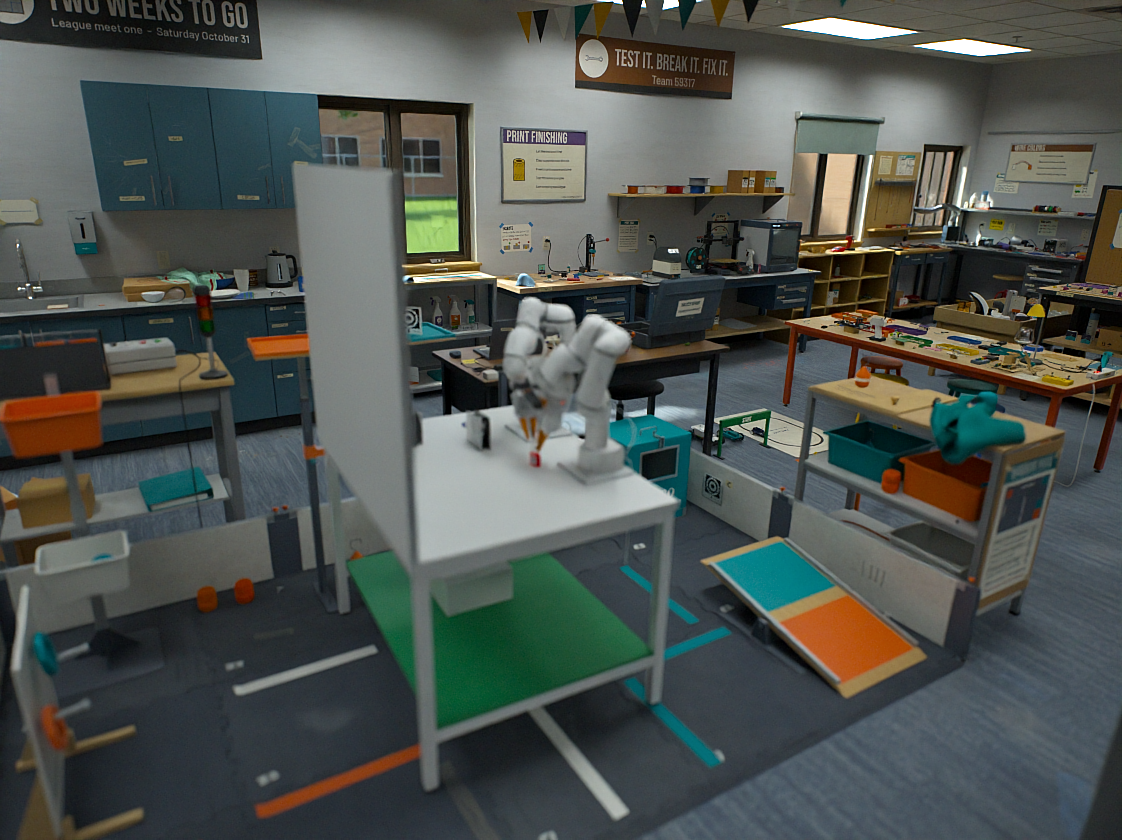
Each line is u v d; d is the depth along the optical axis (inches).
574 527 85.60
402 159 224.91
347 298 83.46
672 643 115.25
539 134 239.10
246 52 191.26
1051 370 173.93
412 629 102.71
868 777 91.30
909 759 94.19
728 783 89.68
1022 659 113.78
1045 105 328.71
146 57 181.18
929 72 324.26
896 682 107.56
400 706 100.94
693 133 269.88
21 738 94.19
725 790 88.84
